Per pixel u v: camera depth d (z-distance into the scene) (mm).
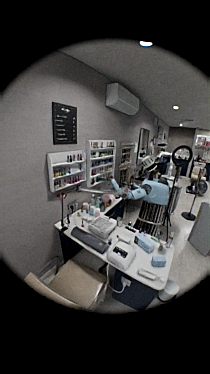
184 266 1630
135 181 3062
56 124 1125
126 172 2725
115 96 1563
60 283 984
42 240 1269
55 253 1471
